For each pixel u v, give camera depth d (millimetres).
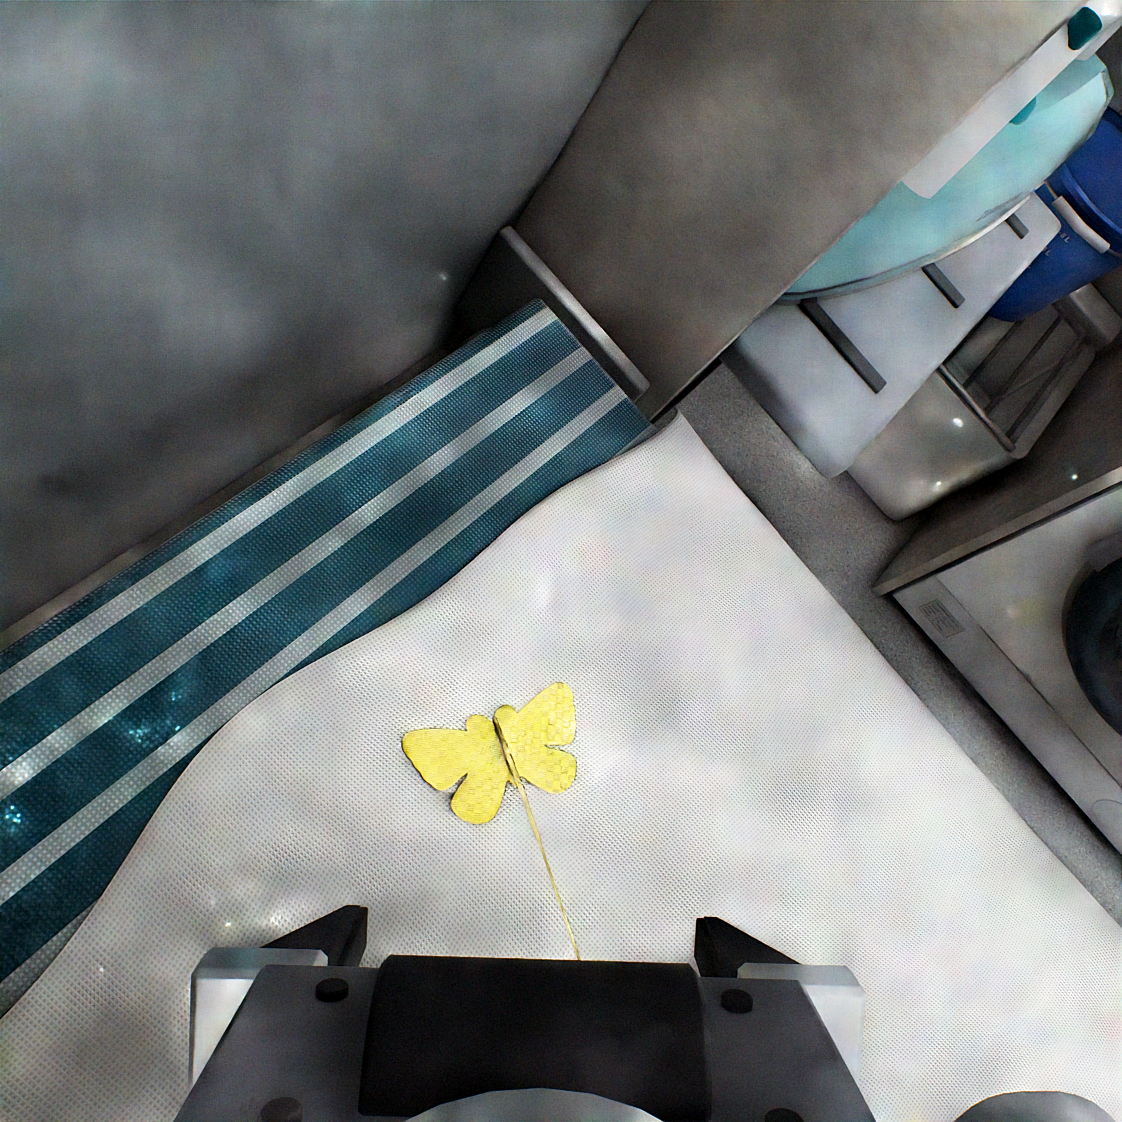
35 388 260
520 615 361
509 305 465
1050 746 1650
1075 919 427
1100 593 1367
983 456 1565
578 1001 159
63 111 185
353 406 502
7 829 270
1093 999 417
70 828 276
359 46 240
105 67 183
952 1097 370
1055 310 1744
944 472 1628
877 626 1659
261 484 338
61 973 262
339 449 354
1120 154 1563
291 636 323
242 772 300
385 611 340
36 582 379
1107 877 1688
